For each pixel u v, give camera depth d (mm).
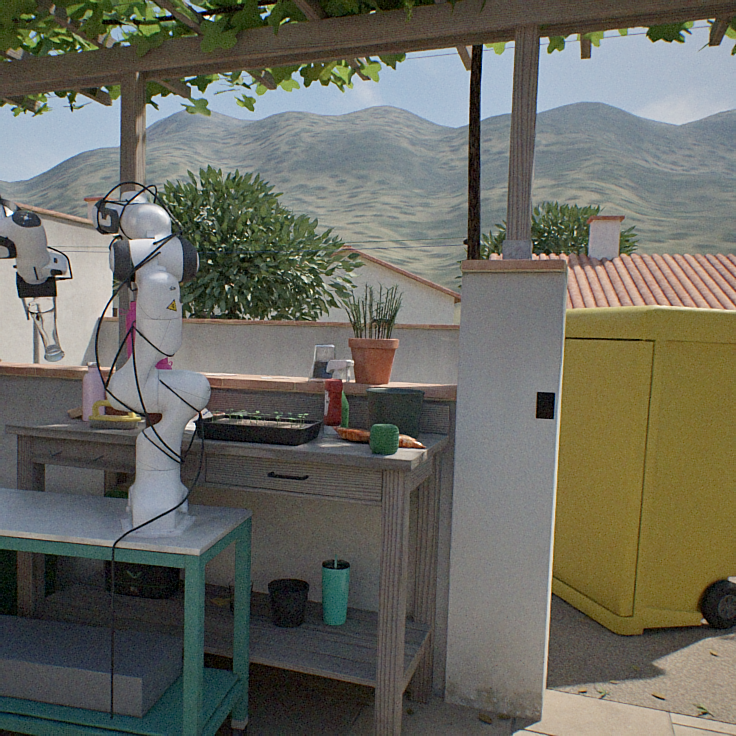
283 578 2551
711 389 2899
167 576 2445
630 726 2223
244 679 2018
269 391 2527
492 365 2224
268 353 6125
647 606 2920
